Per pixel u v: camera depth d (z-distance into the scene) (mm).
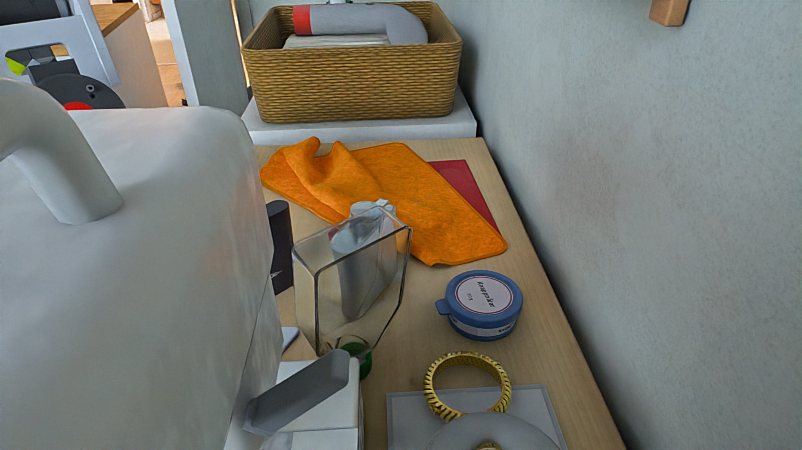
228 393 157
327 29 1089
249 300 186
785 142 239
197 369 133
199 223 145
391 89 887
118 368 99
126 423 97
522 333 477
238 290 173
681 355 332
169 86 3422
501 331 466
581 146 481
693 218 313
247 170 191
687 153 316
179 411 121
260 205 209
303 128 899
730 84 275
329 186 679
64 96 300
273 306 252
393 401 413
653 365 368
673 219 334
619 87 401
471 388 422
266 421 194
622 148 400
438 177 733
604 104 428
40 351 93
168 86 3422
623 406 418
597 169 448
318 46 1041
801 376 236
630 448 409
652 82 352
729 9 273
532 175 642
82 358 95
